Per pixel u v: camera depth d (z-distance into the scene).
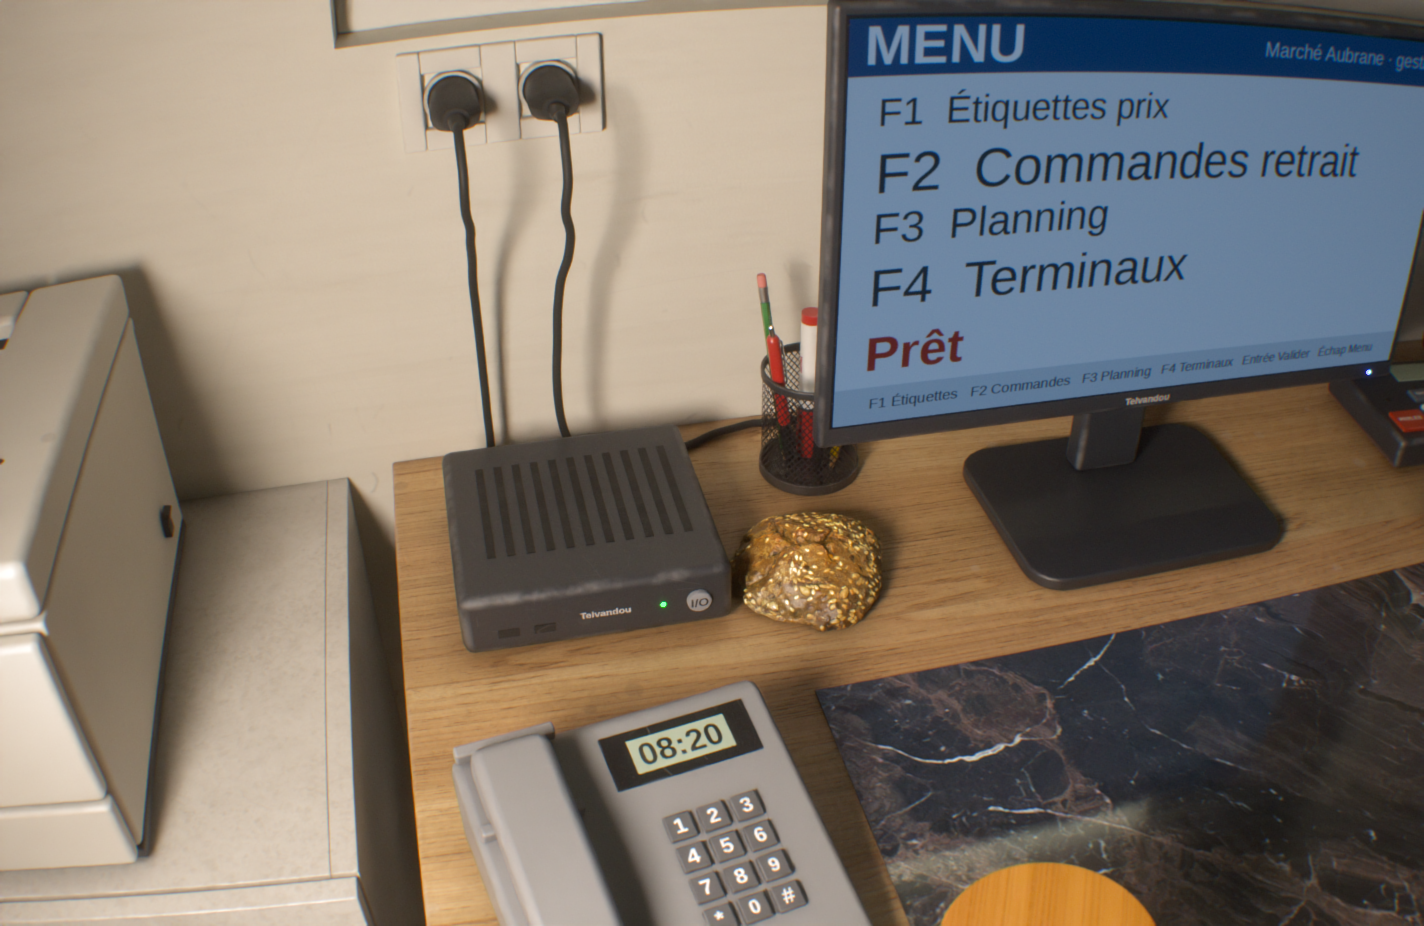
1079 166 0.843
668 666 0.897
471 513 0.951
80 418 0.754
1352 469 1.080
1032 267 0.882
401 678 1.249
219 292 0.979
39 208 0.897
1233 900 0.709
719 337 1.106
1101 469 1.063
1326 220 0.912
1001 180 0.837
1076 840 0.758
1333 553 0.983
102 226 0.921
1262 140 0.858
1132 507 1.019
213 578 0.990
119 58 0.848
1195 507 1.018
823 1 0.963
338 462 1.094
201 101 0.886
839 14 0.750
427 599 0.956
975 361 0.918
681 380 1.123
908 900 0.727
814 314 1.018
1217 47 0.807
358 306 1.016
